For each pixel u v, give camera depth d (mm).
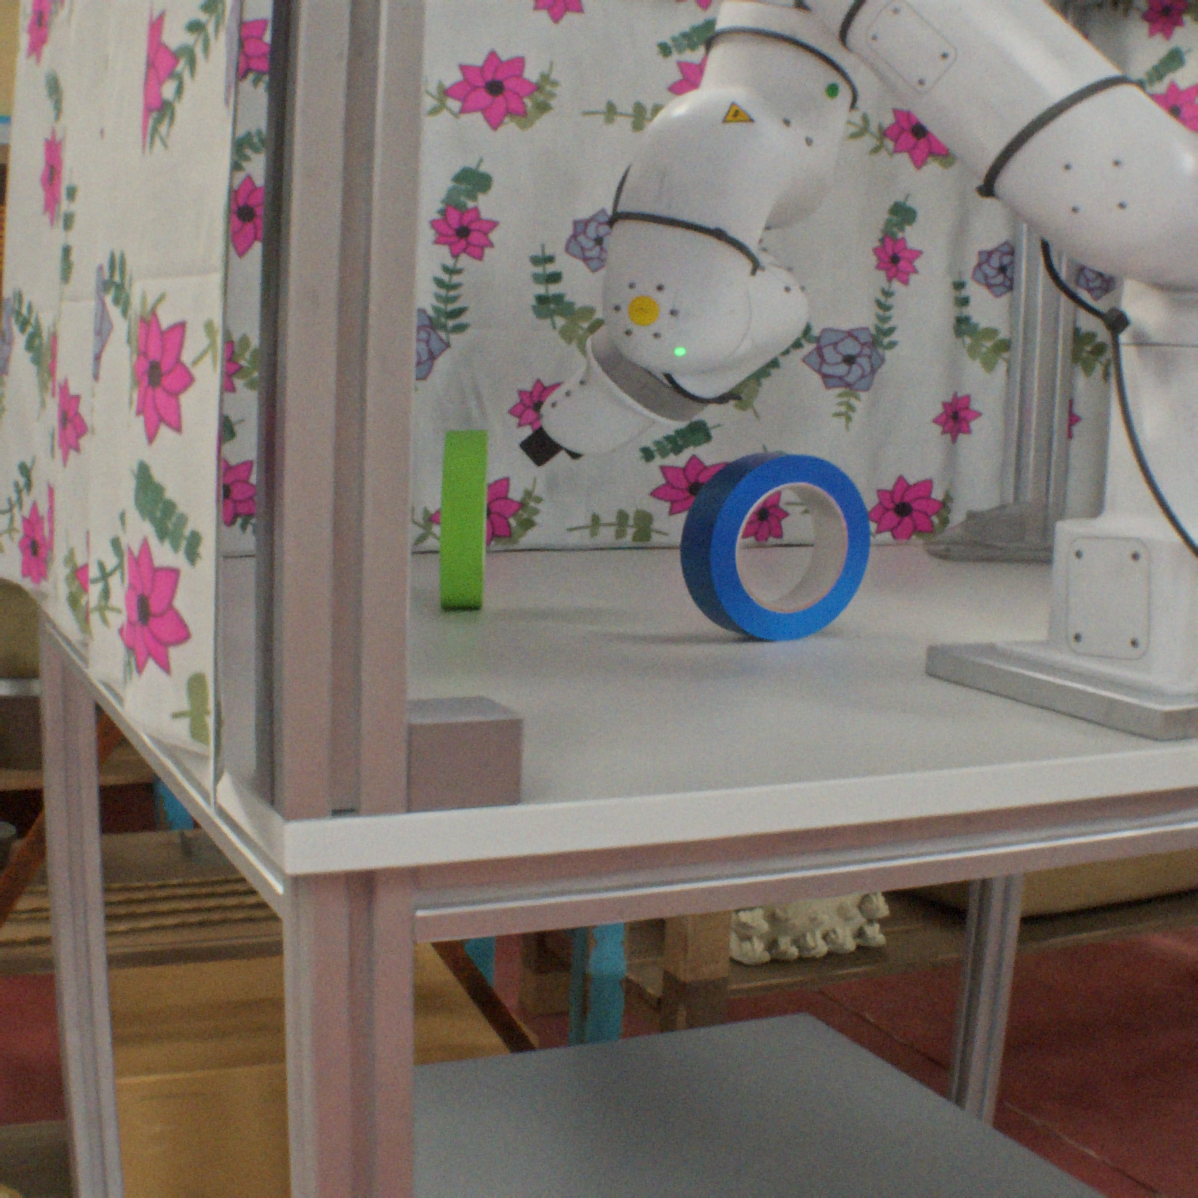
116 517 747
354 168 525
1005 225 1525
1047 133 675
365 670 546
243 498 1302
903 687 817
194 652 634
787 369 1476
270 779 565
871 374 1493
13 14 3557
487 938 1925
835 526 971
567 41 1342
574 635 954
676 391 940
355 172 525
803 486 943
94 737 1229
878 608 1098
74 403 869
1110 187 666
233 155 501
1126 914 2482
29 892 1560
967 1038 1618
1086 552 772
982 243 1525
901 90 723
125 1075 1483
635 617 1030
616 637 950
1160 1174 1982
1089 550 770
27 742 3148
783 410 1481
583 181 1363
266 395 544
